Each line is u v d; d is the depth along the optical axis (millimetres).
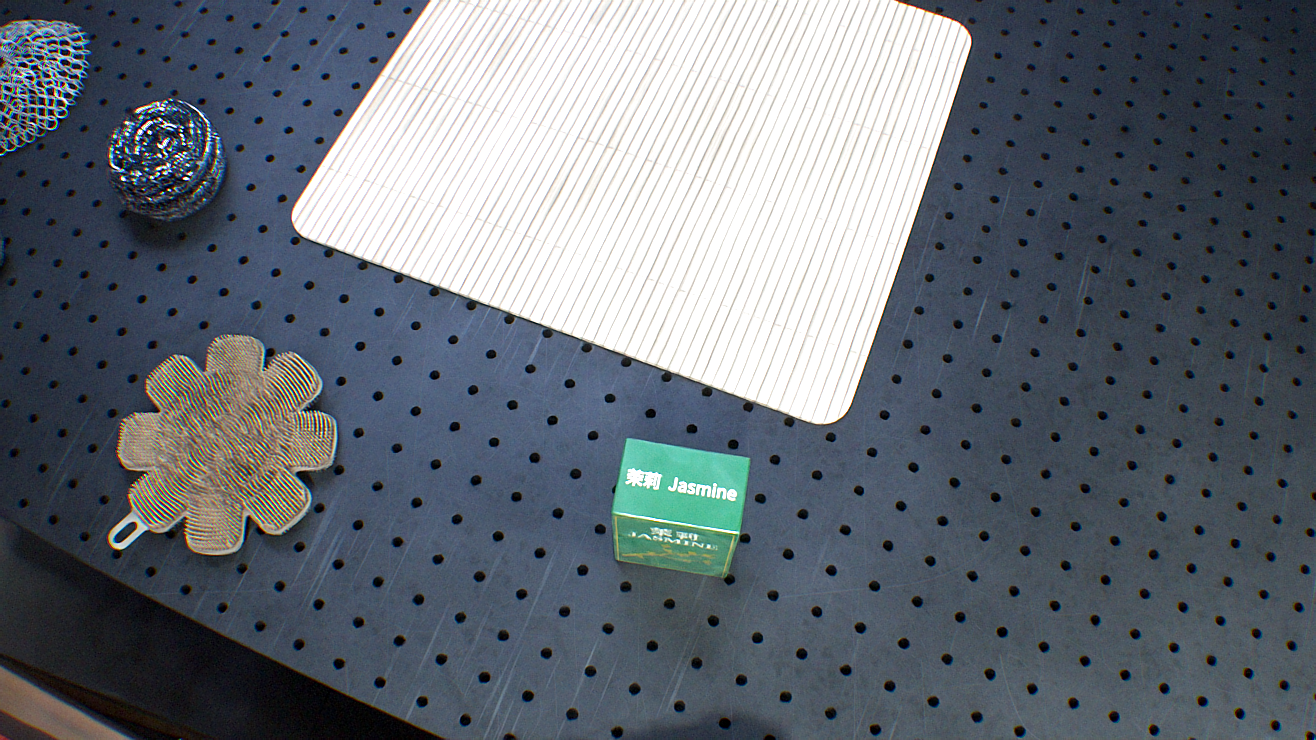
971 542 618
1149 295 690
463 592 599
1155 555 620
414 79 742
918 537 619
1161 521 625
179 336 659
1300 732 571
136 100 737
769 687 582
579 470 631
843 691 582
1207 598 606
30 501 610
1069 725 575
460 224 694
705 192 708
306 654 581
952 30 775
